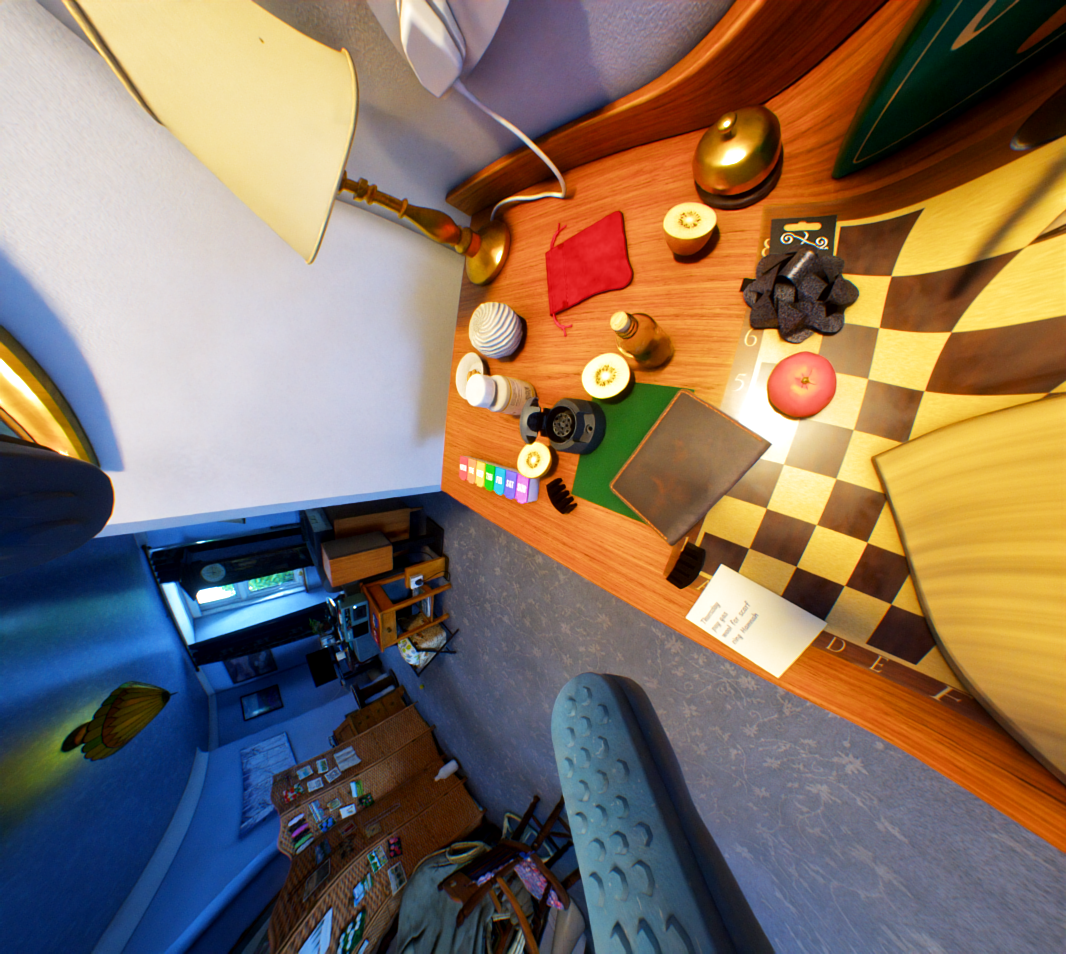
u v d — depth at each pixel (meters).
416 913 1.470
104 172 0.258
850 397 0.186
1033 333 0.121
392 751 2.536
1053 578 0.118
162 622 2.243
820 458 0.207
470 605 1.989
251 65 0.155
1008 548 0.123
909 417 0.156
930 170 0.134
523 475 0.388
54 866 1.322
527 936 0.897
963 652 0.135
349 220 0.470
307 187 0.201
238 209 0.331
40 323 0.257
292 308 0.465
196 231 0.307
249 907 1.673
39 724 1.237
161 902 1.584
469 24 0.156
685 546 0.279
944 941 0.562
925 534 0.146
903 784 0.542
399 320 0.624
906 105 0.125
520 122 0.262
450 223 0.363
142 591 1.992
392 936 1.599
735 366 0.243
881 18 0.145
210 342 0.383
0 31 0.237
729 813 0.859
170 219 0.287
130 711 1.377
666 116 0.206
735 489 0.256
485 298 0.465
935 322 0.138
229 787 1.989
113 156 0.259
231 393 0.437
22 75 0.240
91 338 0.274
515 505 0.470
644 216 0.274
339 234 0.469
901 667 0.163
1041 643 0.122
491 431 0.491
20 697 1.194
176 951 1.543
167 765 1.773
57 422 0.270
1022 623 0.124
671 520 0.287
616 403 0.330
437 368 0.737
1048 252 0.119
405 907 1.466
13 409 0.260
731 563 0.264
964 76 0.121
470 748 2.382
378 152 0.317
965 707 0.145
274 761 2.344
